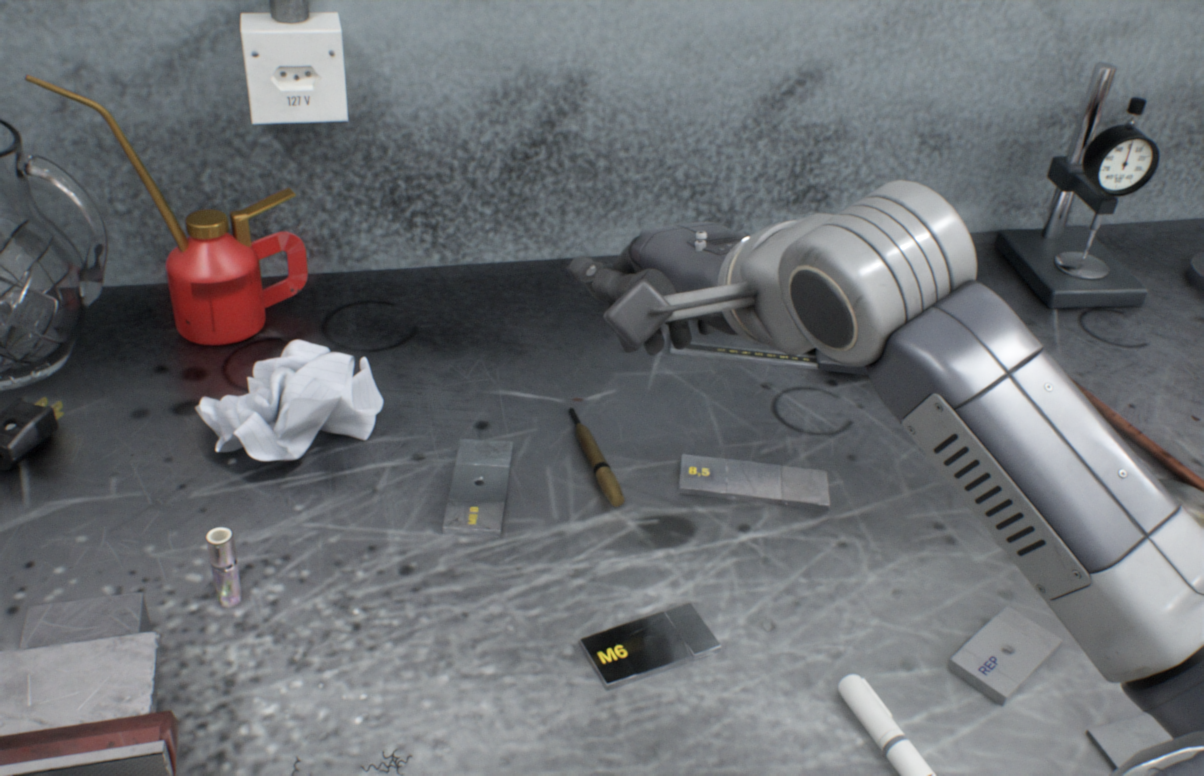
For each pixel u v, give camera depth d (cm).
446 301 104.0
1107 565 46.4
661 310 51.4
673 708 68.3
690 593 76.1
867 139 113.2
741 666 71.3
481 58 99.0
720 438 90.1
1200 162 125.1
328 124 99.1
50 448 83.9
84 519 78.1
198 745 64.2
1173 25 114.2
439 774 63.6
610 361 97.8
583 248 112.5
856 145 113.3
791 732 67.5
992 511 50.0
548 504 82.4
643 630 72.4
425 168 103.5
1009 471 47.8
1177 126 121.6
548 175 107.0
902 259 49.5
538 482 84.3
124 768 47.9
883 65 108.9
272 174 100.4
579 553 78.5
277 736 65.0
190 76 94.0
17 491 80.0
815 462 88.4
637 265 67.7
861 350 50.9
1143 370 102.4
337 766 63.6
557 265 110.7
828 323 51.3
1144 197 126.2
